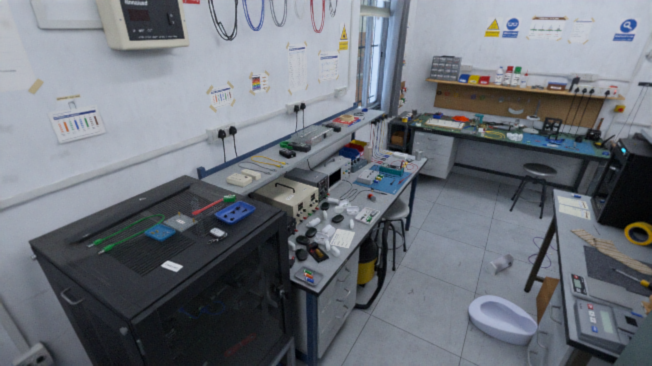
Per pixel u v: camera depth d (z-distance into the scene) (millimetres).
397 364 1865
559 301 1429
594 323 1085
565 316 1180
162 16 1146
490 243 2914
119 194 1278
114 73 1155
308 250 1598
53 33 981
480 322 2048
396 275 2526
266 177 1564
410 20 3714
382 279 2145
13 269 1039
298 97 2171
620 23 2957
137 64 1216
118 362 1001
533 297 2342
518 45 3419
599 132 3206
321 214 1926
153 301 804
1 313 1029
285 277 1316
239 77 1672
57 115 1036
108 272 892
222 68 1564
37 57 963
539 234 3052
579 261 1441
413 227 3126
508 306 2135
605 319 1094
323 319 1605
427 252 2786
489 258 2726
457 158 4231
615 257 1450
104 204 1238
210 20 1441
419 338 2022
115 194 1265
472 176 4200
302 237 1676
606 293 1230
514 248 2854
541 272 2581
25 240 1048
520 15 3312
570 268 1398
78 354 1294
